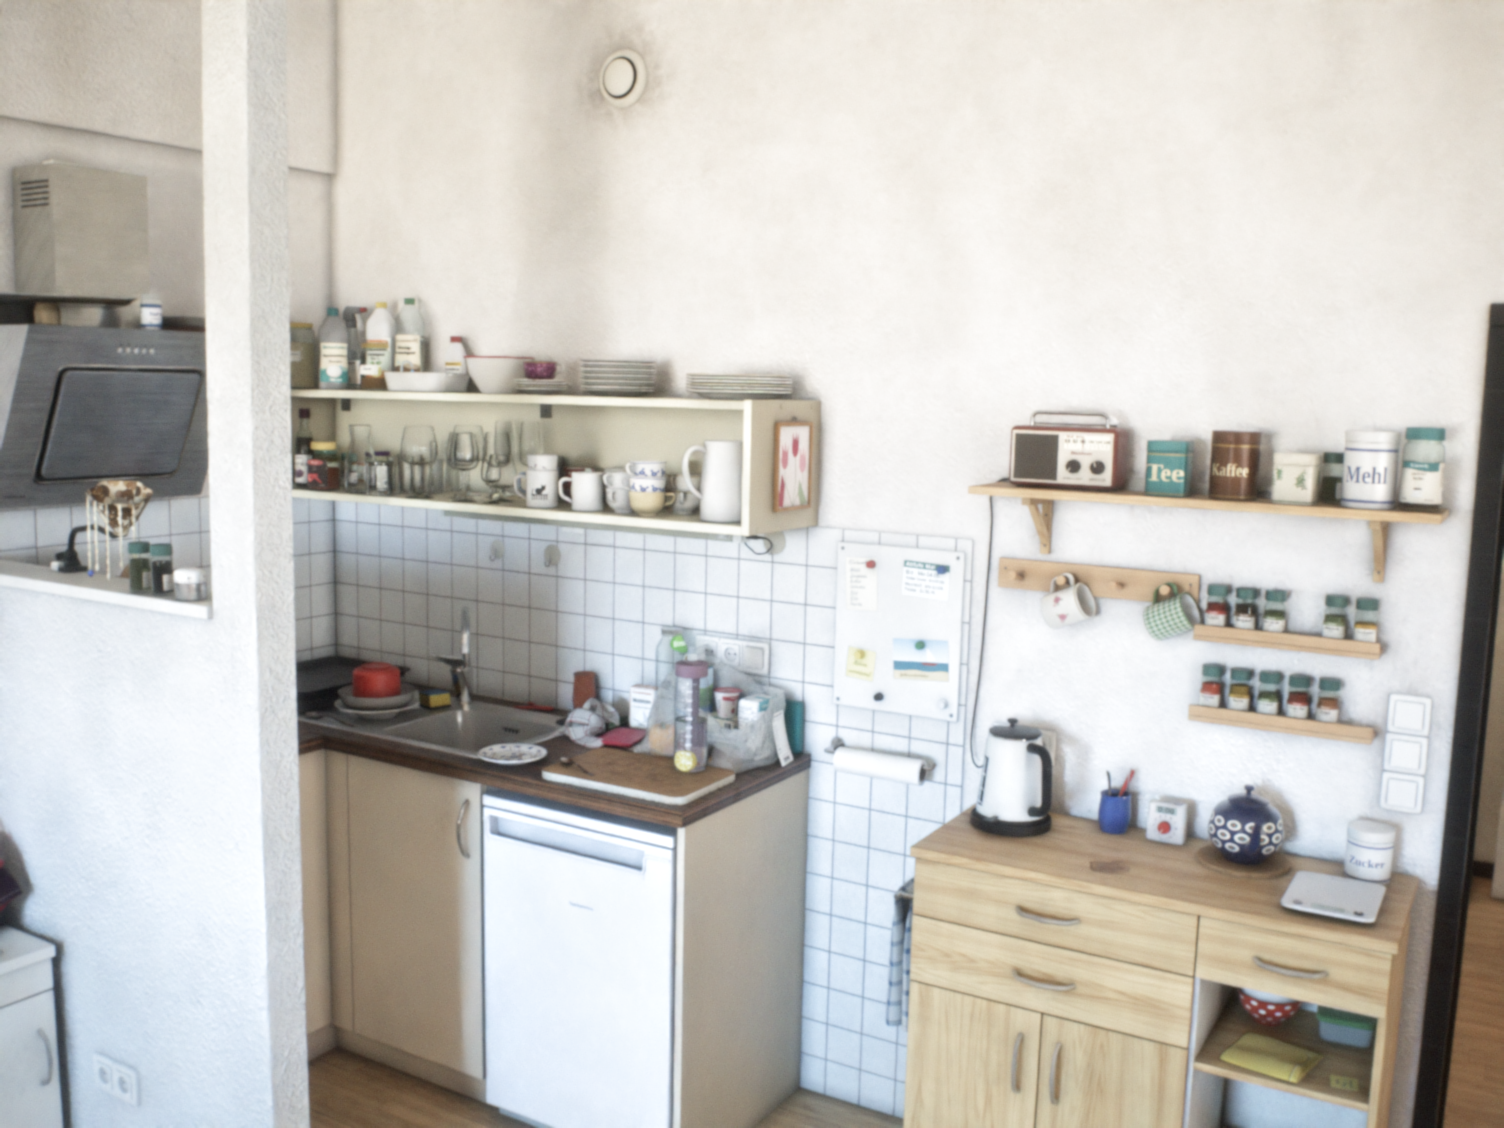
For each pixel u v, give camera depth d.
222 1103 2.774
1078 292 3.026
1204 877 2.746
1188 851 2.904
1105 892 2.691
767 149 3.389
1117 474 2.893
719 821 3.125
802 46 3.312
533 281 3.806
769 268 3.419
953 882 2.869
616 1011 3.134
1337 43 2.703
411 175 4.001
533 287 3.808
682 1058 3.072
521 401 3.561
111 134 3.502
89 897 2.945
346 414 4.224
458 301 3.954
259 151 2.482
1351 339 2.747
